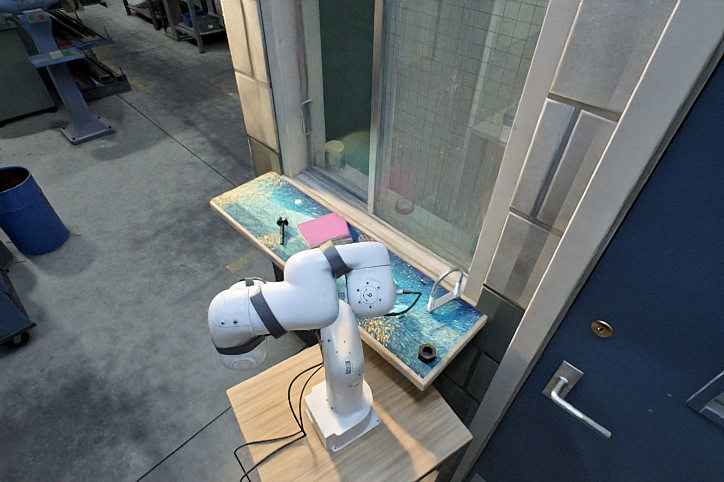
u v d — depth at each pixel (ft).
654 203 1.940
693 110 1.664
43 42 10.035
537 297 2.670
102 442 5.648
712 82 1.581
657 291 2.137
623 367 2.523
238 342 2.093
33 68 11.827
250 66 3.886
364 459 2.900
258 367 6.526
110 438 5.689
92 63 13.973
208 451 5.591
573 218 2.215
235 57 3.997
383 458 2.908
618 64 1.767
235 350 2.105
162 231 8.832
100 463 5.453
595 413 2.883
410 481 2.804
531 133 2.243
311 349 3.541
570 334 2.696
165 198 9.682
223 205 4.112
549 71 2.019
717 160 1.688
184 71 15.383
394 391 3.277
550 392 3.090
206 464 5.471
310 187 4.329
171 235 8.746
